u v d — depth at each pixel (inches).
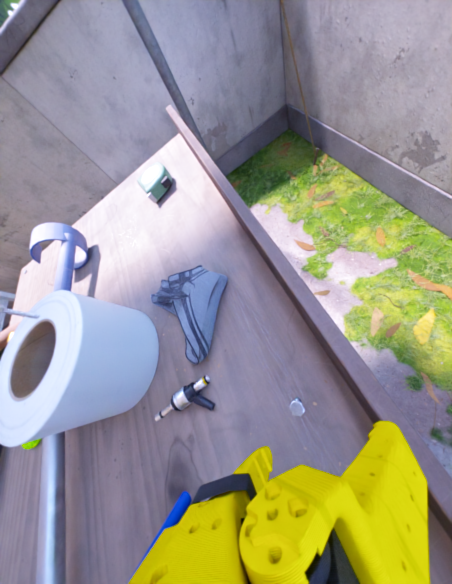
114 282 13.72
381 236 35.50
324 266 38.27
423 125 26.36
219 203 11.87
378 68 27.51
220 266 10.18
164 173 13.76
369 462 2.55
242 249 9.95
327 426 6.17
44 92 34.06
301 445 6.28
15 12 27.10
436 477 3.75
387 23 24.02
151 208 14.96
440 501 3.64
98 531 8.15
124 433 9.22
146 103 40.14
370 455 2.67
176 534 2.03
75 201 50.01
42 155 40.52
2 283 61.19
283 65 43.56
